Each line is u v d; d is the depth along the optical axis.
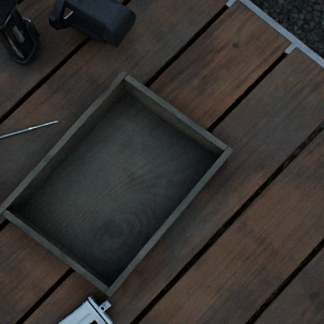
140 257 0.900
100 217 0.993
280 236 0.998
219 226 1.000
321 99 1.038
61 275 0.984
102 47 1.049
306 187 1.012
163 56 1.047
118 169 1.006
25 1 1.061
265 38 1.054
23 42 0.975
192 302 0.979
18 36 0.949
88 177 1.003
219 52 1.049
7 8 0.865
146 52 1.048
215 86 1.039
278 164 1.019
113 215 0.993
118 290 0.981
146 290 0.981
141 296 0.980
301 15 1.633
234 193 1.009
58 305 0.976
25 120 1.025
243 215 1.003
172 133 1.018
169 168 1.008
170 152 1.012
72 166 1.006
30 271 0.983
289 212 1.005
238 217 1.003
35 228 0.945
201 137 0.951
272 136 1.026
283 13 1.633
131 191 1.000
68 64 1.043
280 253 0.993
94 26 1.009
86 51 1.047
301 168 1.017
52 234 0.987
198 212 1.003
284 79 1.044
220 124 1.029
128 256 0.983
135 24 1.056
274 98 1.038
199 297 0.980
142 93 0.953
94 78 1.039
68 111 1.029
